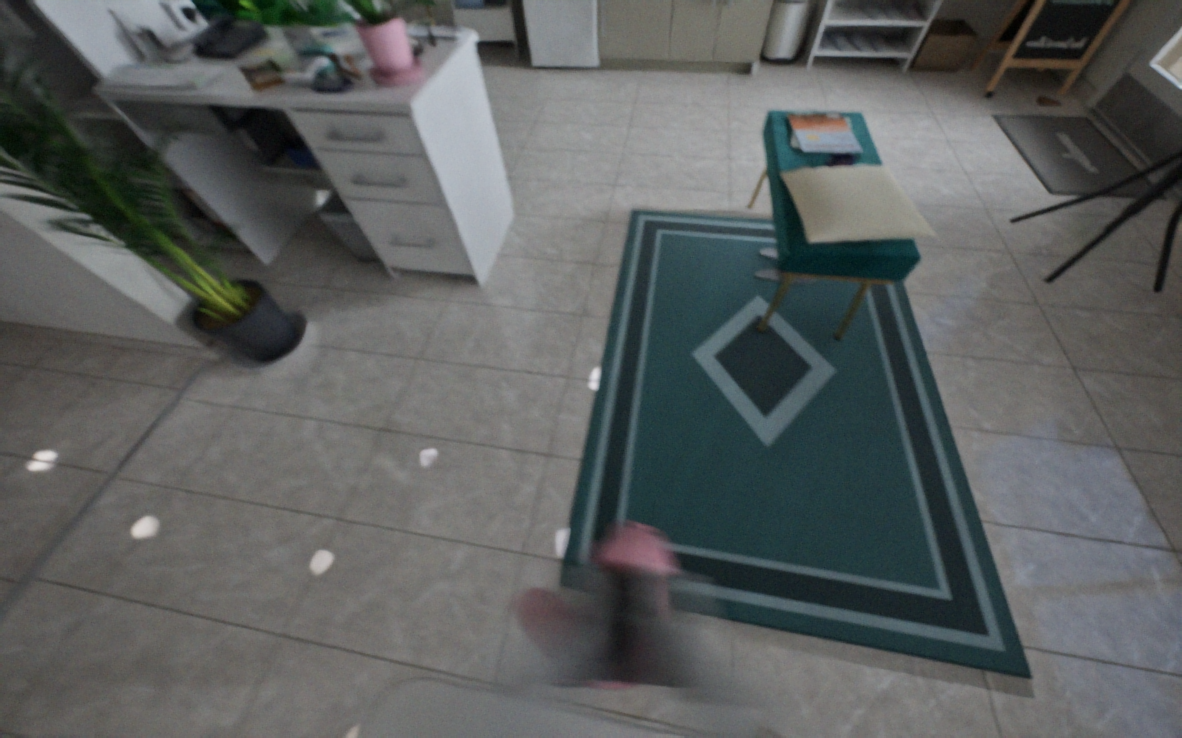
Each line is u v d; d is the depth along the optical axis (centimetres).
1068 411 137.5
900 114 246.6
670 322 164.9
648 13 260.9
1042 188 202.7
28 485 138.0
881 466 129.4
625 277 179.8
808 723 96.9
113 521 130.1
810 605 109.6
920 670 101.5
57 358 168.1
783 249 128.3
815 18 277.7
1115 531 116.9
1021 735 94.3
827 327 160.3
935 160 219.3
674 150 234.9
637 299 172.4
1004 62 245.7
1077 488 123.8
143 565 122.4
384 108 119.8
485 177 171.3
